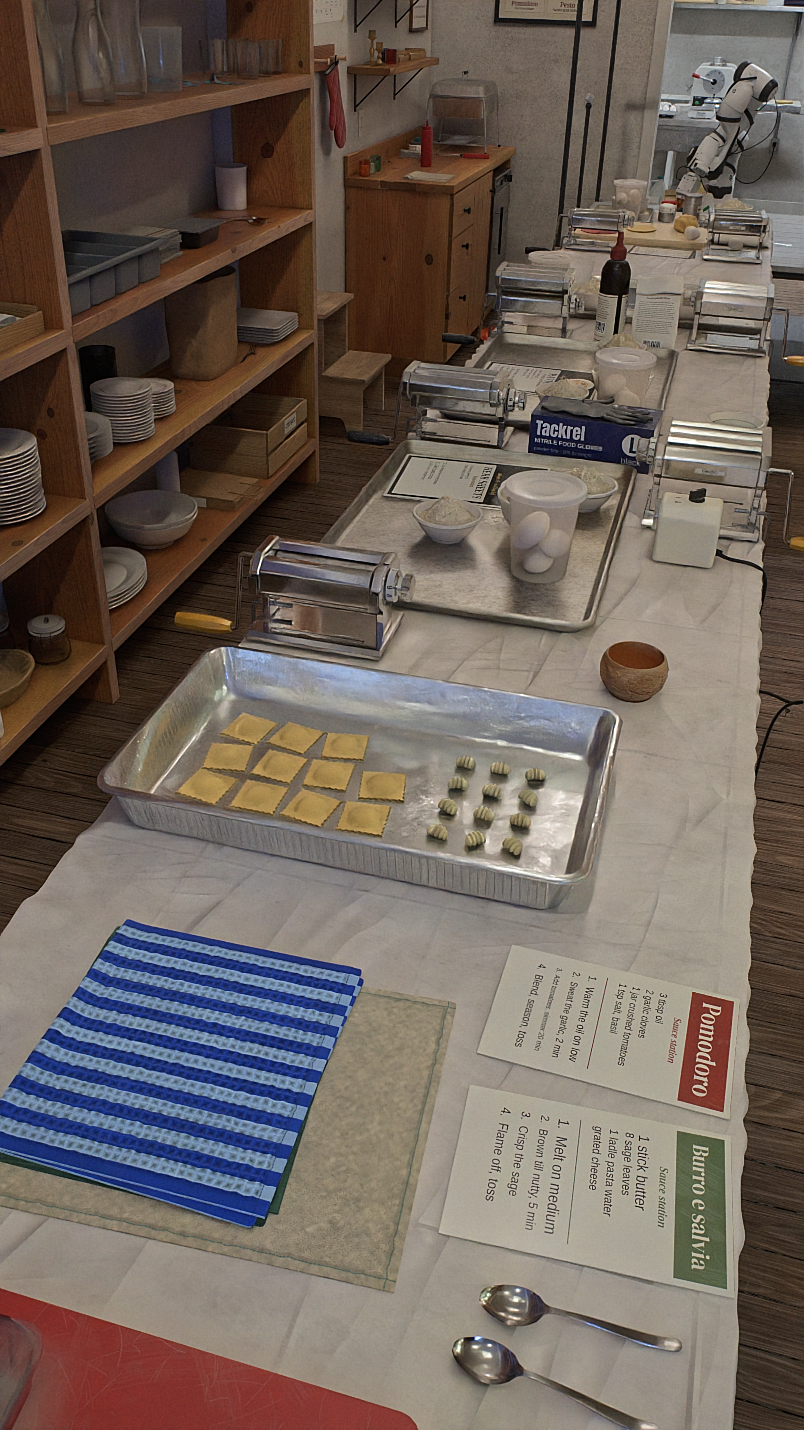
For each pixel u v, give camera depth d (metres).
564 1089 0.971
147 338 3.725
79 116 2.560
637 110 6.192
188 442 4.061
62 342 2.589
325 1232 0.854
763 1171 1.957
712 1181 0.898
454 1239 0.854
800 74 9.347
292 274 4.106
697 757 1.390
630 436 2.149
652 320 2.813
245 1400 0.741
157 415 3.308
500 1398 0.759
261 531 4.122
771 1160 1.976
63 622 2.920
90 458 2.955
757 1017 2.248
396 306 5.538
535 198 6.558
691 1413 0.754
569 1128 0.936
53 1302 0.806
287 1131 0.917
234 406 4.362
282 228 3.732
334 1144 0.918
